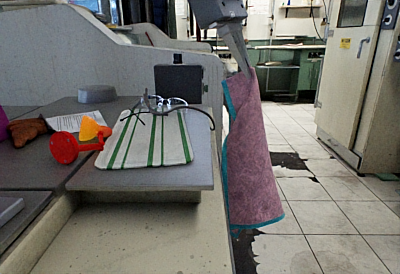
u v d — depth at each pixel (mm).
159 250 260
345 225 1573
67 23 782
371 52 1880
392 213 1670
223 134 3047
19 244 223
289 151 2576
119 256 254
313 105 4202
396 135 1947
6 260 208
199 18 344
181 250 260
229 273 234
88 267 243
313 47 3922
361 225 1571
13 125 413
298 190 1933
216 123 886
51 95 866
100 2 1732
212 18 336
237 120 407
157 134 419
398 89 1820
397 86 1813
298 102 4402
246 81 408
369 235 1493
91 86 652
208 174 302
